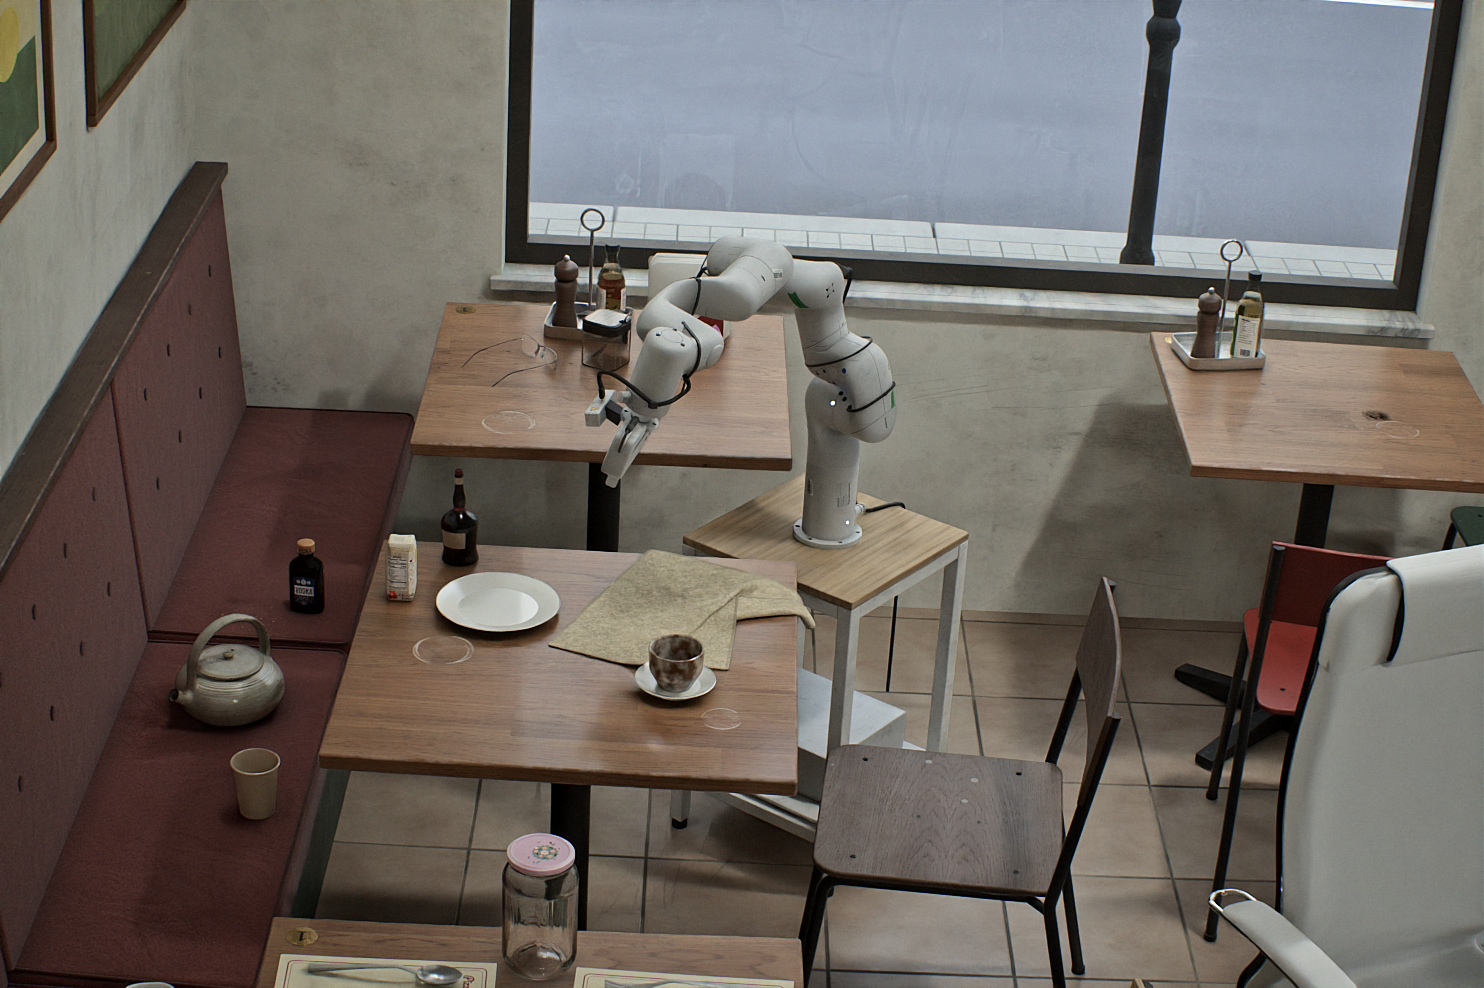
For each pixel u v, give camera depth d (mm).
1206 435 4957
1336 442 4961
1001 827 4217
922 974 4601
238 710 4334
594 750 3814
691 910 4745
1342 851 3629
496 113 5358
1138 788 5201
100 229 4562
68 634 4097
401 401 5643
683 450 4773
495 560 4342
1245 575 5817
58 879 3932
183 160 5275
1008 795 4307
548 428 4831
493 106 5352
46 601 3977
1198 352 5250
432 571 4294
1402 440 4987
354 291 5532
